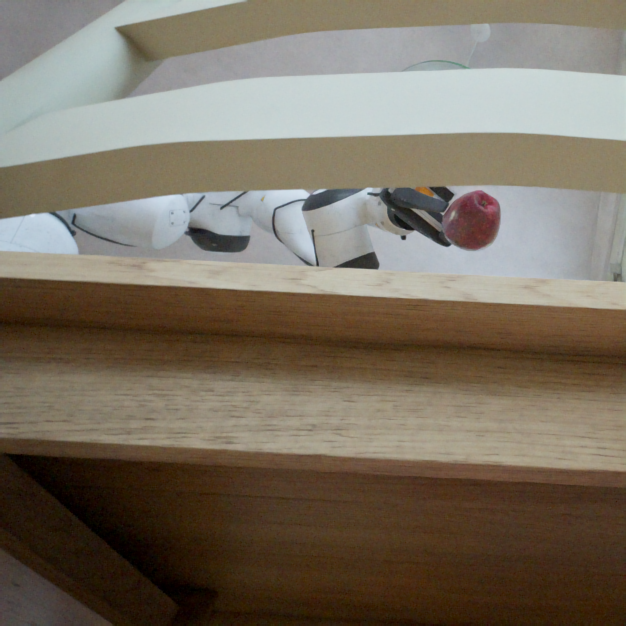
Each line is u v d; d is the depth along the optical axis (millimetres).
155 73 2457
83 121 167
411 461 322
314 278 378
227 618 820
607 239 2884
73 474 552
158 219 770
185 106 160
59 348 381
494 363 384
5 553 448
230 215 1076
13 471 486
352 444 329
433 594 739
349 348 391
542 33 2271
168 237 795
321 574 707
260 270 383
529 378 374
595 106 147
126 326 396
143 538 653
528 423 345
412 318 377
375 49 2344
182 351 383
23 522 499
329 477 534
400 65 2386
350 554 659
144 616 669
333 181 143
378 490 547
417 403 355
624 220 2417
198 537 644
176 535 643
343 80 167
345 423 341
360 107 149
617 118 142
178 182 145
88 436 327
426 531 607
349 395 358
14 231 638
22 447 331
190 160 140
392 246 3071
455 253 3085
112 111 170
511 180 140
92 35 213
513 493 539
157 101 170
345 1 211
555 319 372
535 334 383
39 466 544
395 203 763
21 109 180
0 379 359
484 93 152
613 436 340
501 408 354
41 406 343
